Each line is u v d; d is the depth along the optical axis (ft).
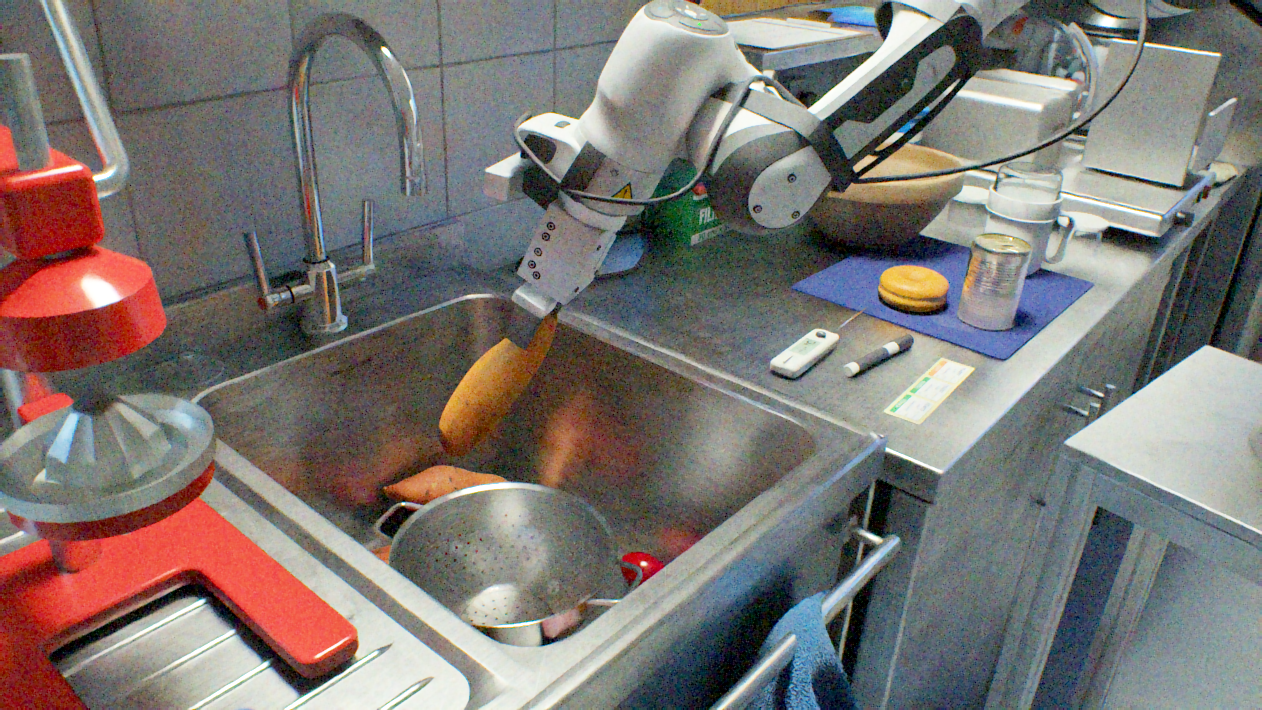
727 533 2.562
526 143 2.737
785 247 4.865
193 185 3.244
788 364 3.561
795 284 4.404
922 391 3.527
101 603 2.119
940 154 5.039
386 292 3.901
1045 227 4.471
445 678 2.084
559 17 4.301
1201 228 5.812
